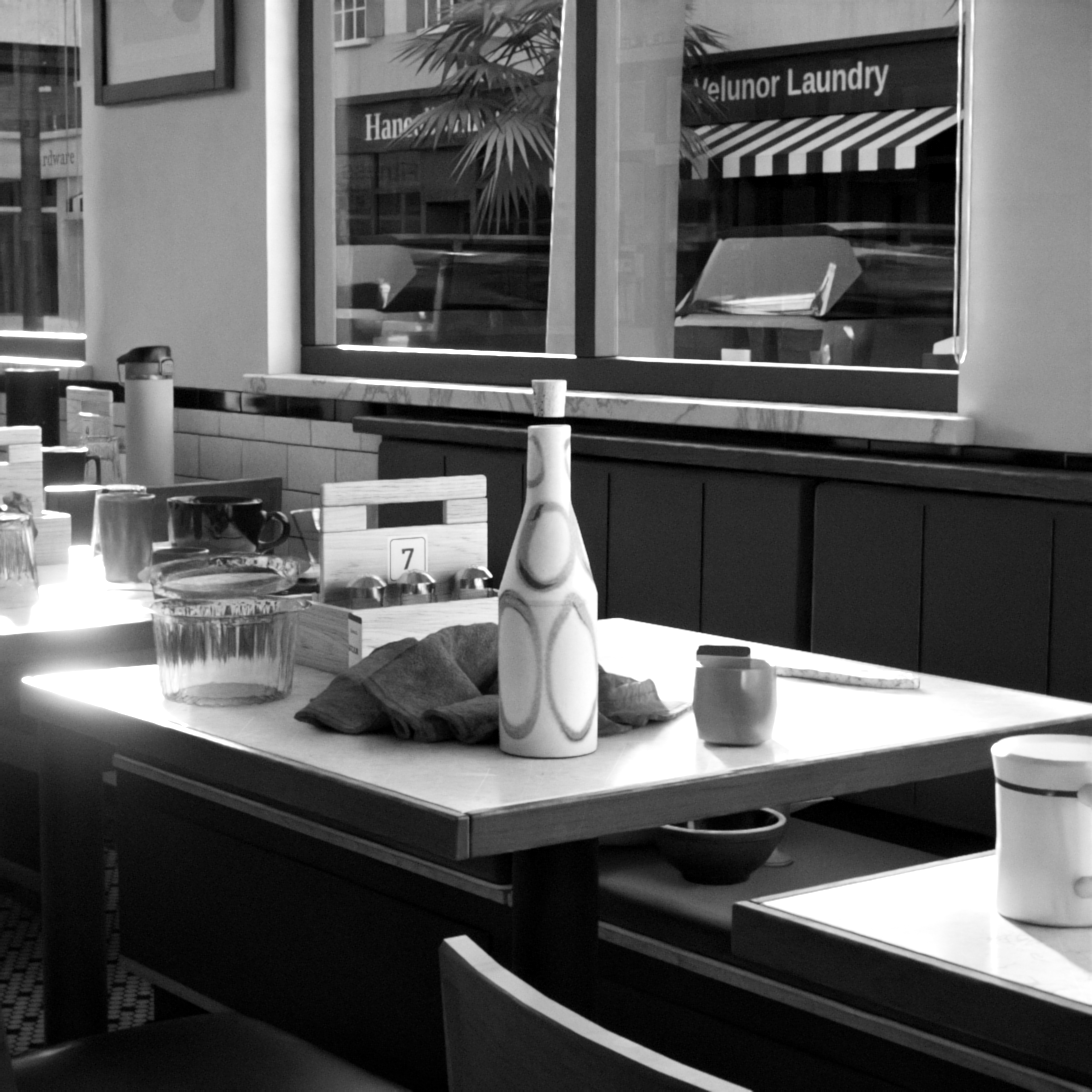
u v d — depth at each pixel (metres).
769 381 3.159
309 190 4.053
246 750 1.845
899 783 1.872
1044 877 1.336
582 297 3.469
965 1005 1.246
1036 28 2.673
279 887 3.146
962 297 2.789
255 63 4.048
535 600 1.797
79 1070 1.974
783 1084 2.367
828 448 2.987
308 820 3.048
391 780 1.732
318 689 2.122
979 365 2.775
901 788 2.832
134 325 4.462
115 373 4.537
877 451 2.918
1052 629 2.633
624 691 1.957
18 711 3.674
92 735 2.057
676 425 3.221
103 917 2.919
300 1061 2.005
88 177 4.577
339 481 3.917
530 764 1.792
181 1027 2.093
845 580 2.891
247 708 2.025
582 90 3.438
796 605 2.965
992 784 2.715
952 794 2.766
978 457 2.785
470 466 3.512
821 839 2.763
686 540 3.127
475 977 1.038
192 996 3.376
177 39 4.233
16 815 4.206
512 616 1.808
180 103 4.267
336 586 2.235
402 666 1.910
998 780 1.360
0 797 4.218
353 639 2.135
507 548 3.448
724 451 3.016
